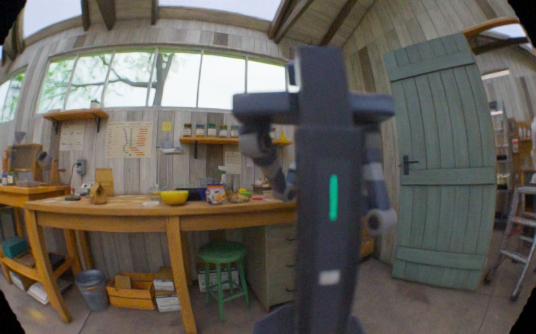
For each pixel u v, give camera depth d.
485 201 0.716
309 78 0.452
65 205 0.588
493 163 0.672
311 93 0.451
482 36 1.197
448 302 0.699
